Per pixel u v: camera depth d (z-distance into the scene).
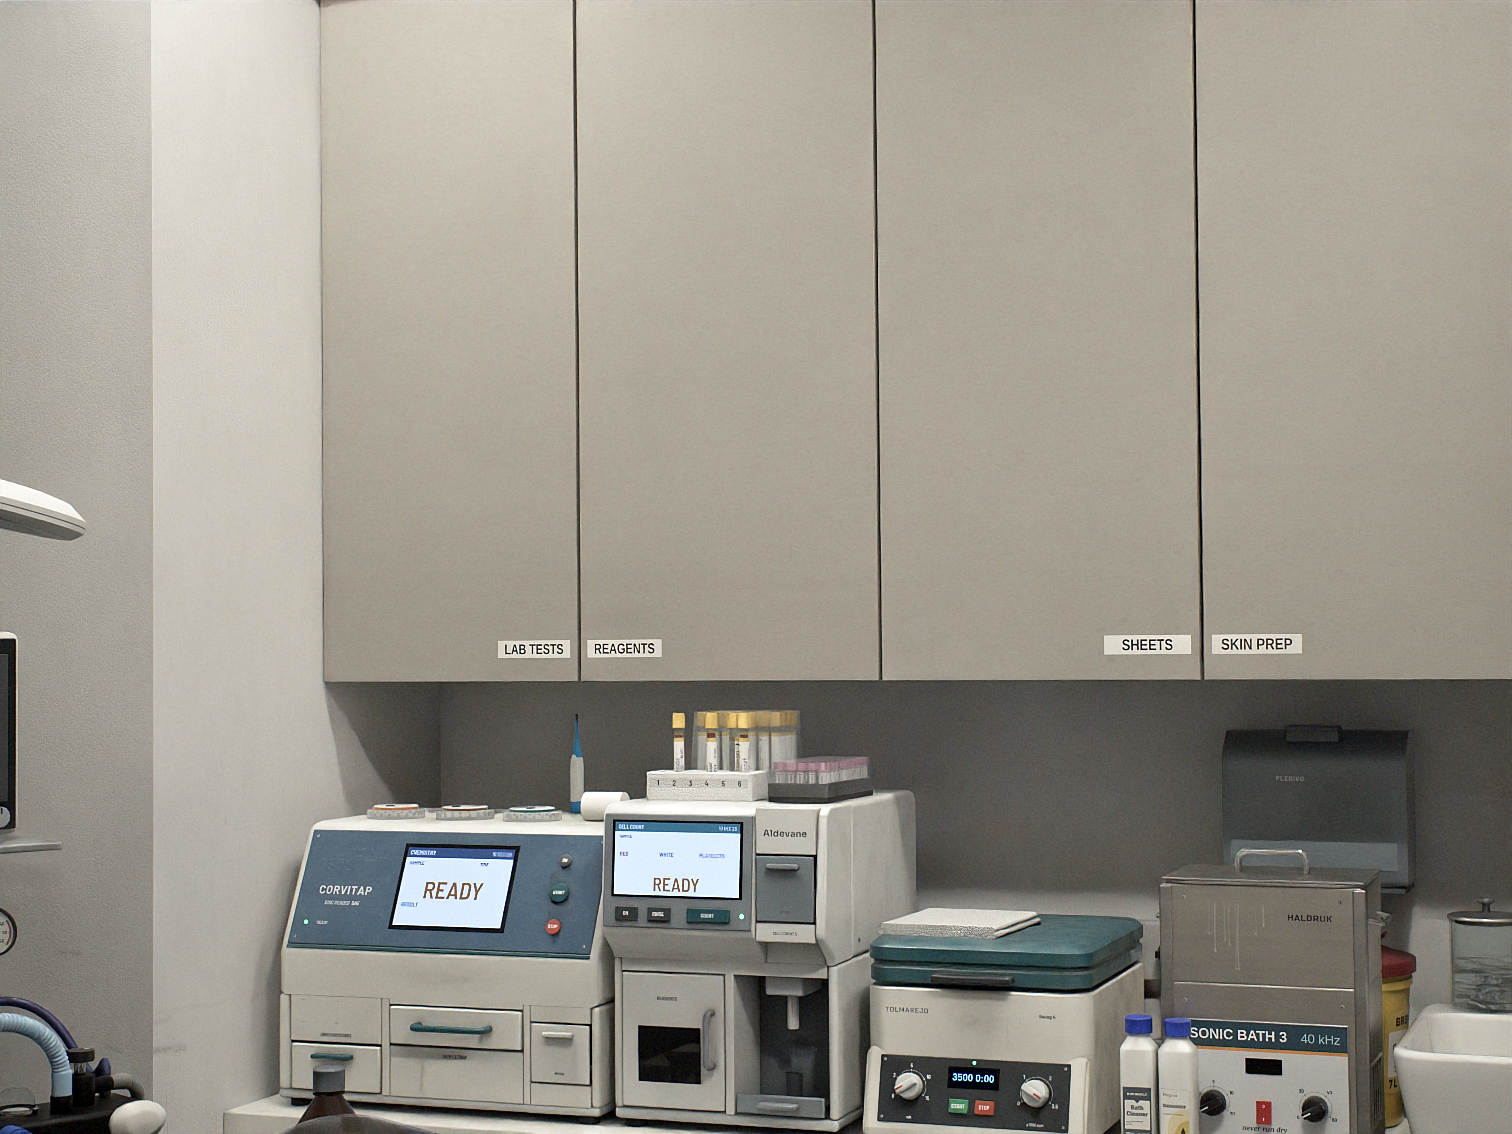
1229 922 2.881
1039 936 3.025
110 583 3.166
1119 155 3.133
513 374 3.427
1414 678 2.990
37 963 3.190
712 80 3.333
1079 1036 2.933
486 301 3.445
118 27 3.181
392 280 3.498
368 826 3.356
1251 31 3.079
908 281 3.228
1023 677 3.161
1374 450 3.013
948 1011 2.984
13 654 2.982
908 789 3.583
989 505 3.182
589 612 3.378
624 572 3.361
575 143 3.408
